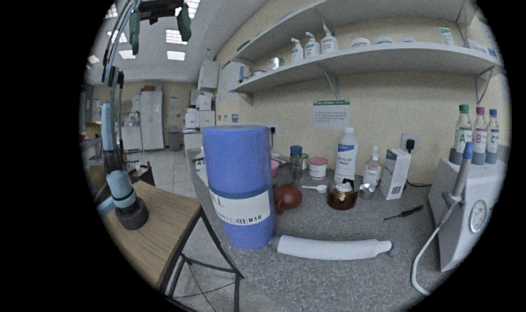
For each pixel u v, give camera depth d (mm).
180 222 203
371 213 263
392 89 433
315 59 437
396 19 349
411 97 378
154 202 210
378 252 116
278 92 880
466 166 57
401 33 354
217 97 1870
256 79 688
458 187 62
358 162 545
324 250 147
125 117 1436
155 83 2540
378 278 65
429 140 324
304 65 490
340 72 546
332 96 626
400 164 292
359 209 293
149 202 191
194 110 1929
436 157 293
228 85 1517
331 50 482
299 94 762
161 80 2648
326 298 54
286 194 316
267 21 975
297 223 263
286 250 156
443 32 152
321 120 670
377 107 484
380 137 479
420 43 195
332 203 316
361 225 227
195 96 3423
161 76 2464
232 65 1452
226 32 1477
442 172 167
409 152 369
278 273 115
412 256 71
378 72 467
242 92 1068
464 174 57
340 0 358
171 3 73
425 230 114
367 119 517
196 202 331
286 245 163
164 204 235
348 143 436
